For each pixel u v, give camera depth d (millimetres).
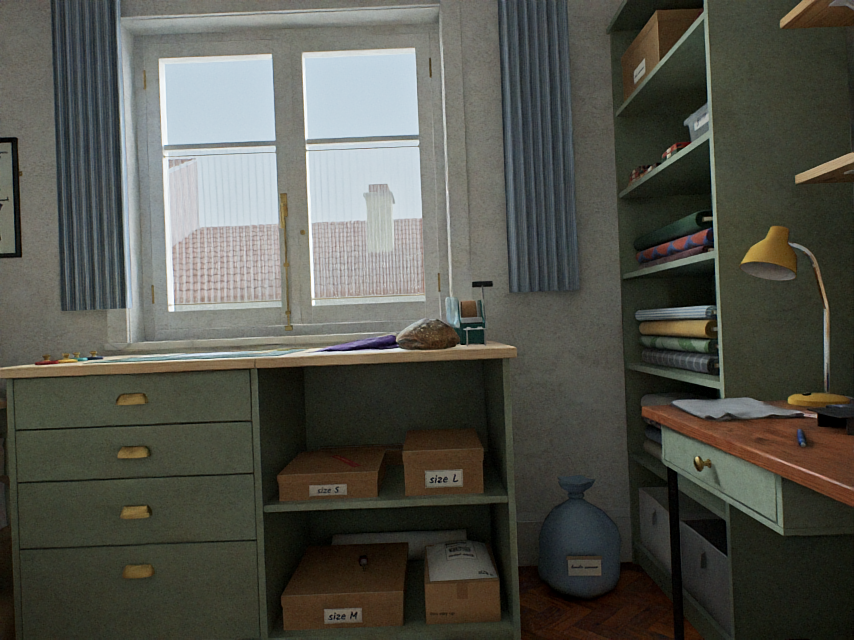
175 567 1678
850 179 1401
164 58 2483
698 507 2282
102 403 1681
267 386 1776
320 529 2278
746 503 1023
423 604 1840
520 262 2295
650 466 2099
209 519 1678
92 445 1680
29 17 2370
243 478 1679
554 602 2026
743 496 1032
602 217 2360
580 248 2359
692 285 2315
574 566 2004
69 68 2282
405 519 2278
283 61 2470
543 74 2294
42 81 2369
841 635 1532
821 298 1401
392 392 2280
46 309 2364
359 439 2280
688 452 1250
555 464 2355
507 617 1738
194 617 1677
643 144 2319
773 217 1538
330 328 2480
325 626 1716
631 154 2319
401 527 2278
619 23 2263
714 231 1553
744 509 1030
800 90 1540
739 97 1540
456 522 2277
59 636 1678
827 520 916
